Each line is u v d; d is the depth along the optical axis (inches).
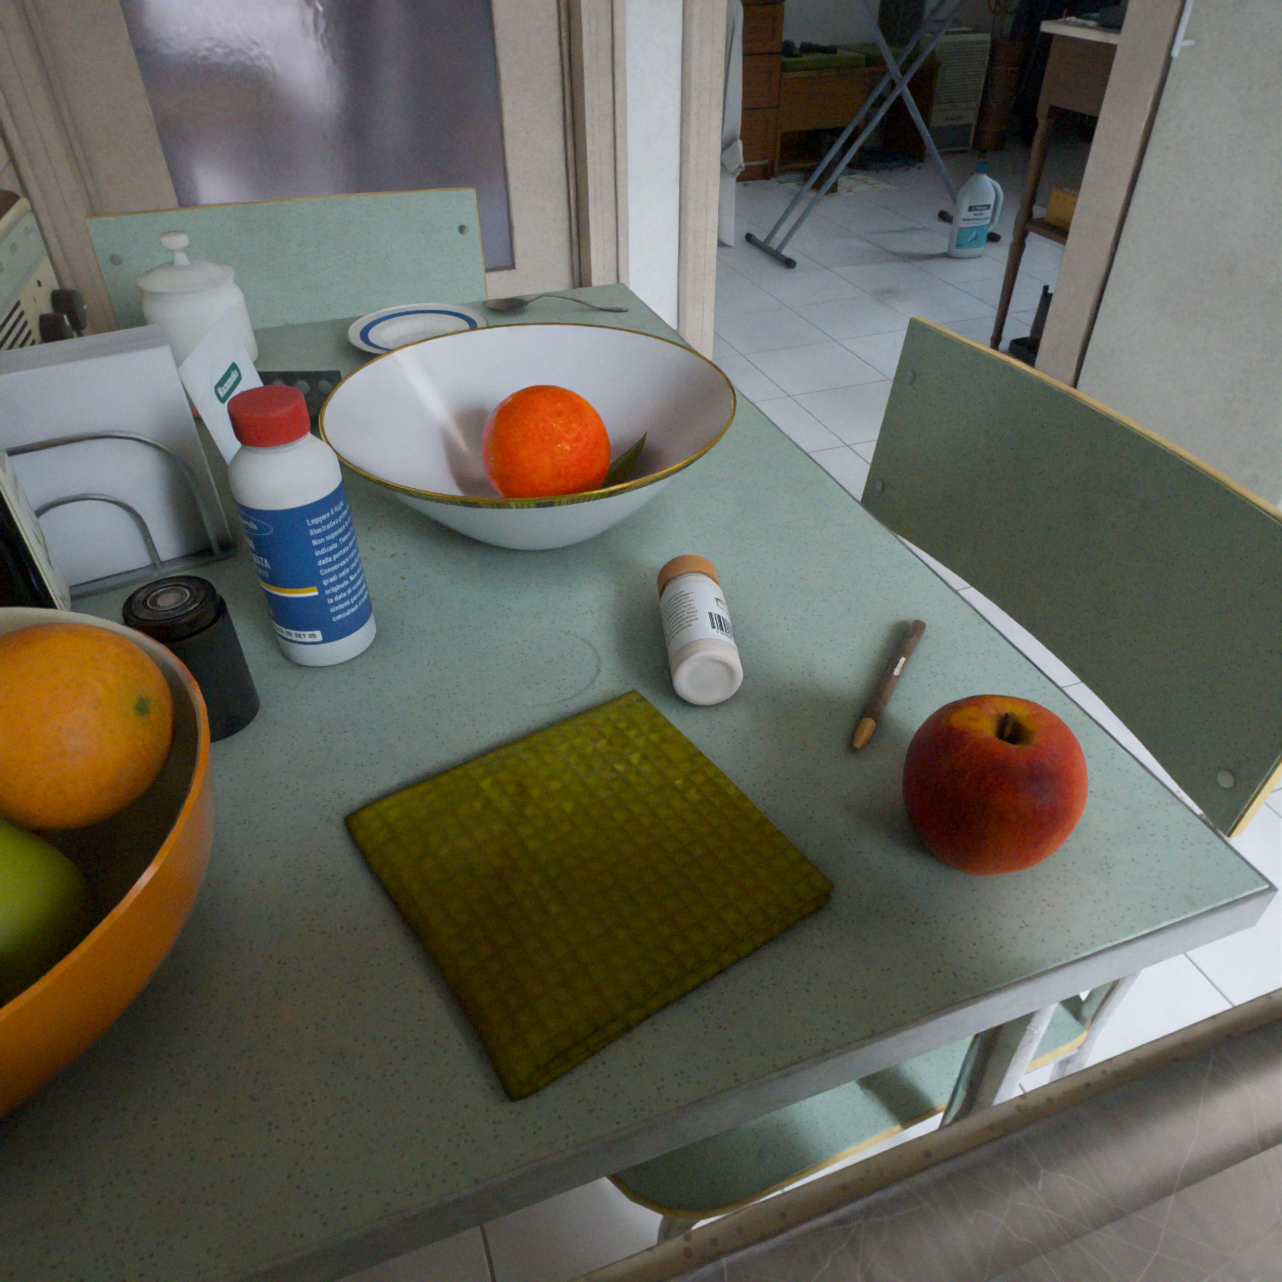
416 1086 12.75
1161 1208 5.98
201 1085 12.78
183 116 58.68
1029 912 14.81
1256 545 19.45
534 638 20.26
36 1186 11.80
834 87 166.41
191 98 58.29
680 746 17.20
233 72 58.25
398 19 59.54
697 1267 5.79
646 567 22.31
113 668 12.84
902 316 117.48
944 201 158.84
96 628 13.27
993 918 14.73
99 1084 12.80
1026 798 13.65
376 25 59.33
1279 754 19.13
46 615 15.42
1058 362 92.03
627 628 20.50
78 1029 11.10
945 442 27.62
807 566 22.29
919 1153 6.34
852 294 123.81
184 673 14.15
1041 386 24.47
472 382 25.11
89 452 20.25
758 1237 5.96
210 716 17.51
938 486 28.23
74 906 12.36
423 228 40.22
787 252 137.87
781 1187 23.03
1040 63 183.72
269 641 20.24
